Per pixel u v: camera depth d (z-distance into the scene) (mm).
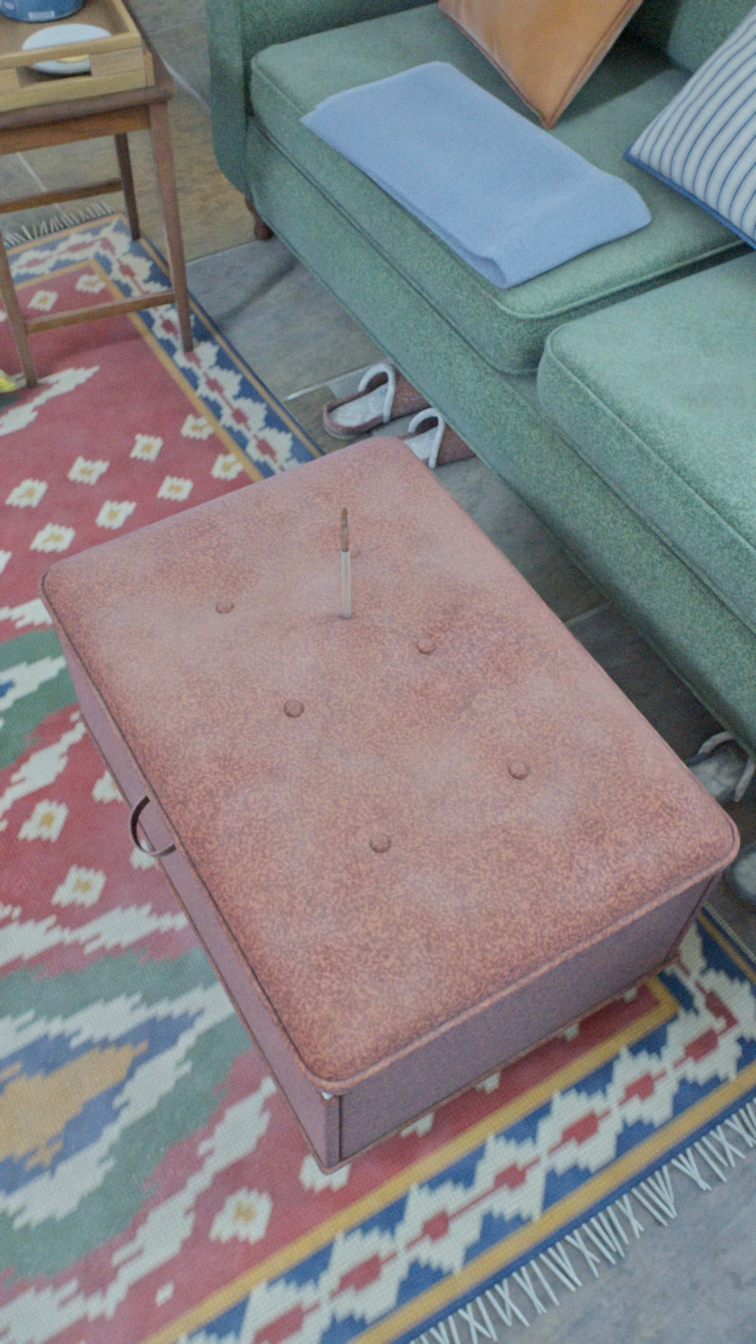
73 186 2101
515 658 1146
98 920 1404
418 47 1858
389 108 1690
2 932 1392
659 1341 1160
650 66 1824
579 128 1716
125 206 2167
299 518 1255
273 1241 1201
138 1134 1260
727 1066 1316
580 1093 1295
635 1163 1253
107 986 1356
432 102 1702
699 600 1389
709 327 1437
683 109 1546
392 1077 1021
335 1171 1148
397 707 1103
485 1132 1268
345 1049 935
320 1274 1184
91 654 1166
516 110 1762
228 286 2146
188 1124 1267
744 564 1276
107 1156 1246
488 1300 1178
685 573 1397
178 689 1117
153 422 1918
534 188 1573
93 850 1458
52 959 1374
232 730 1089
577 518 1535
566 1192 1234
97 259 2177
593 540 1523
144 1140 1256
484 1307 1175
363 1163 1247
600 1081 1303
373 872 1018
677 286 1501
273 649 1144
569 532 1573
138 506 1807
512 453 1615
